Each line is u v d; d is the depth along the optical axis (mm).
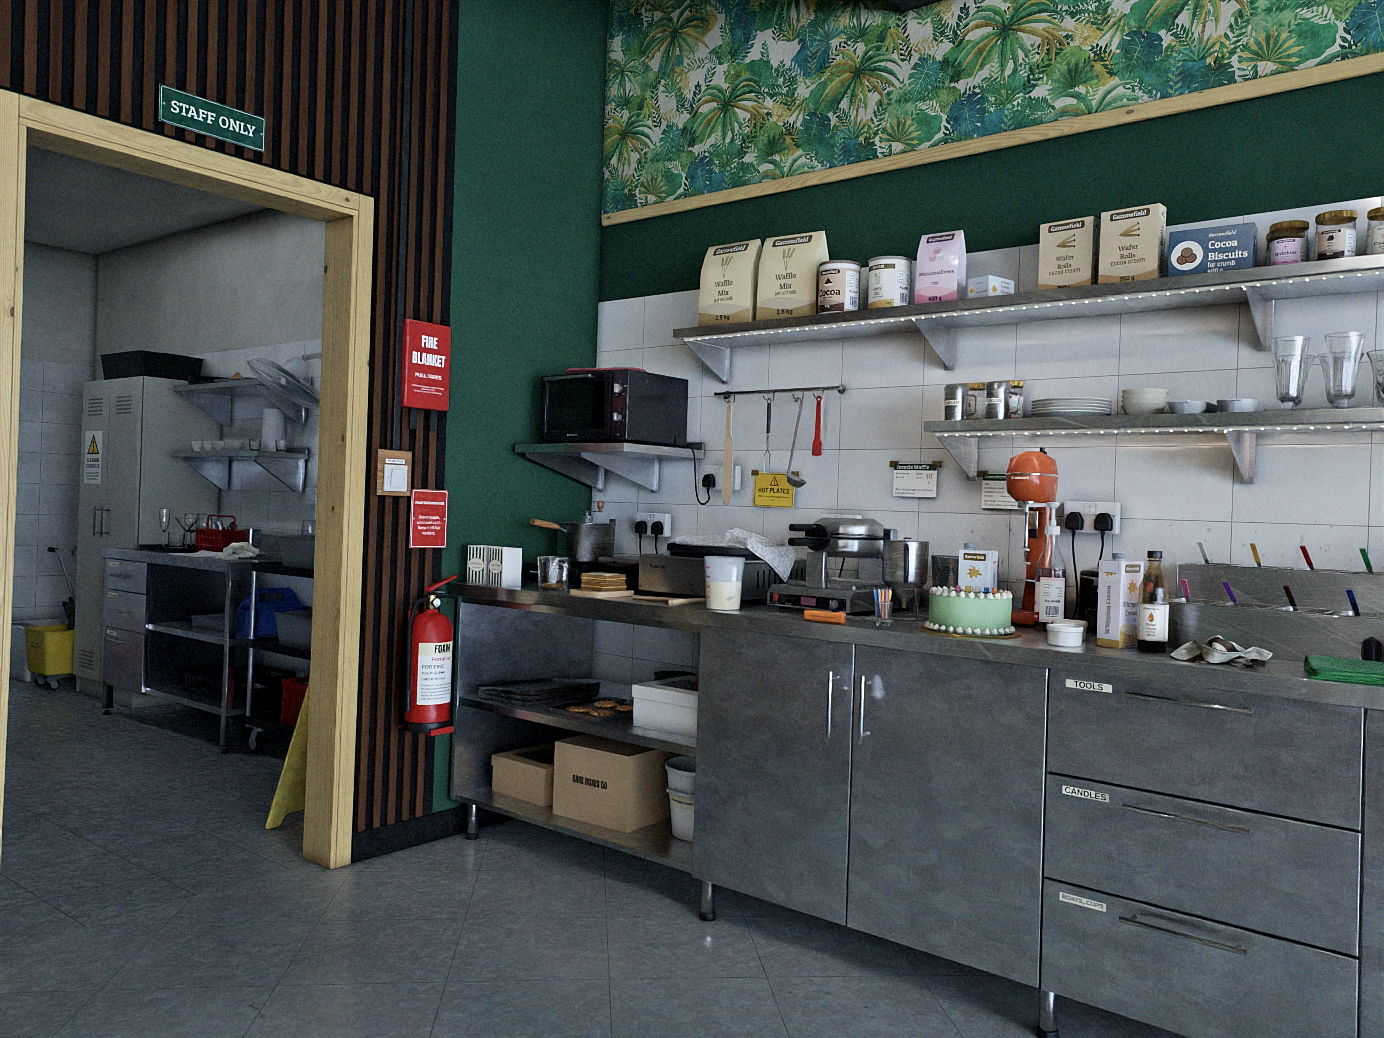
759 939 2966
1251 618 2390
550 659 4078
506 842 3730
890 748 2649
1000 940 2462
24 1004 2485
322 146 3311
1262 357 2774
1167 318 2921
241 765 4675
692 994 2620
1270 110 2778
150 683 5371
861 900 2691
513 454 3959
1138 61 2987
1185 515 2880
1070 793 2368
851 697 2721
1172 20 2934
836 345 3579
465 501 3792
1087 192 3065
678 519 3996
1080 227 2906
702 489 3927
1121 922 2256
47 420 7038
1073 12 3105
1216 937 2180
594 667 4254
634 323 4159
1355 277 2483
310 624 4665
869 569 3344
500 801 3664
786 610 3092
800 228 3681
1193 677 2197
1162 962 2243
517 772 3703
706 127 3953
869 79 3523
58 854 3490
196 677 5213
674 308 4032
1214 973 2181
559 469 4057
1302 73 2719
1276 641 2358
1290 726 2104
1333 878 2055
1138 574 2475
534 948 2857
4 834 3676
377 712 3517
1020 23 3204
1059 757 2385
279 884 3270
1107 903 2315
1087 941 2340
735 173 3864
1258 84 2781
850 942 2969
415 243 3597
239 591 5713
